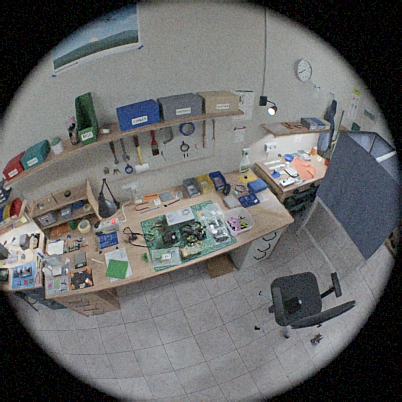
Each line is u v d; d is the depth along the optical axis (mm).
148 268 1219
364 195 1069
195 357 1316
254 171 2036
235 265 1965
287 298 1260
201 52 996
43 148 889
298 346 1249
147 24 726
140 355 1310
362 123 2061
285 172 1765
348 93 1617
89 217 1529
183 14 729
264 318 1546
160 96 1156
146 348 1371
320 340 1207
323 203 1617
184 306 1696
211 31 880
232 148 1708
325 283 1690
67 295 1029
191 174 1752
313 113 1715
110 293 1475
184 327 1542
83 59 743
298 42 1018
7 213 1044
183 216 1449
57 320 1424
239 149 1745
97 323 1503
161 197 1665
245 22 847
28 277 1060
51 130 968
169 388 1058
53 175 1198
